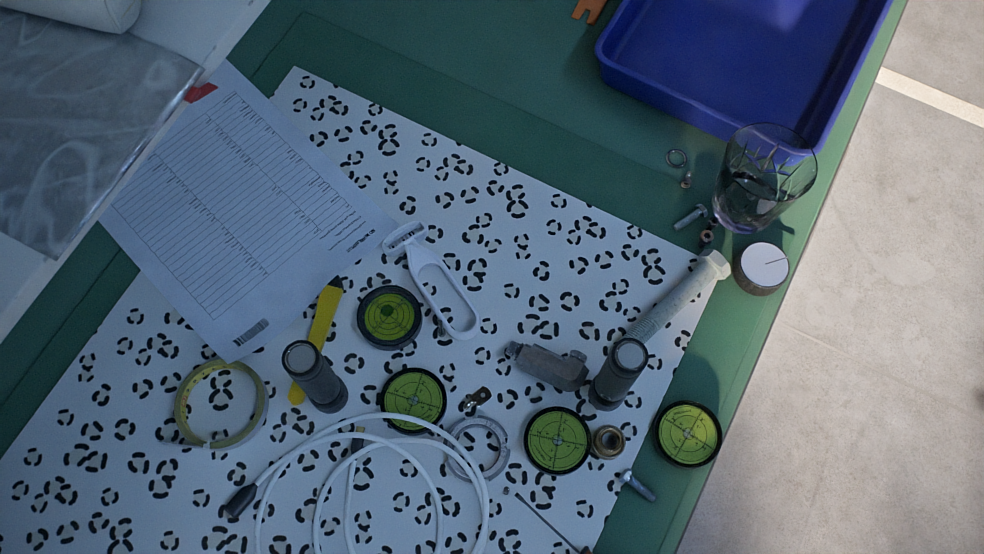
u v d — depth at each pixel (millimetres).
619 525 687
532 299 761
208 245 777
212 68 586
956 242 1726
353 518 686
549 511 690
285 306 754
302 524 684
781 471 1544
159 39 580
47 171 539
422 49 869
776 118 838
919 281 1692
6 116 554
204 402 721
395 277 767
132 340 742
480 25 881
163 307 754
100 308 754
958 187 1776
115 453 704
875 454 1558
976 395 1603
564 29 880
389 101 841
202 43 579
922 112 1847
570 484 698
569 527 685
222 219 787
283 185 802
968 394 1603
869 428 1576
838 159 824
